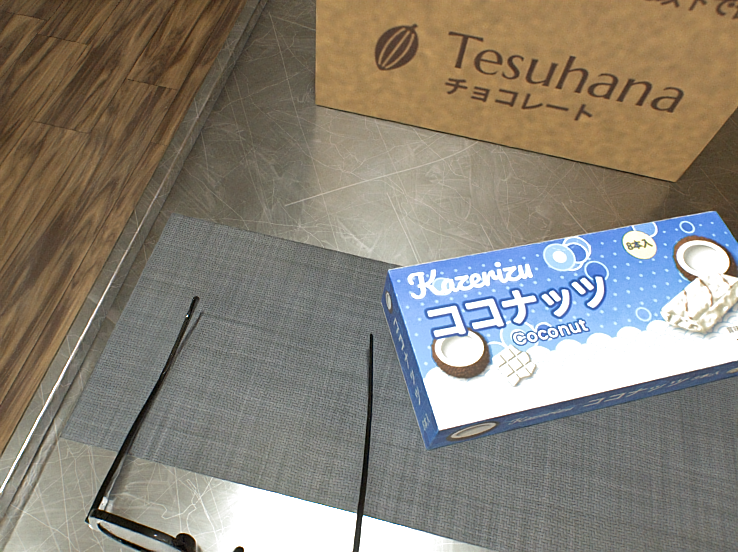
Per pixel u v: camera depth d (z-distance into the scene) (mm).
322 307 405
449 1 400
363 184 465
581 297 373
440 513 341
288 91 513
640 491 355
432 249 437
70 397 364
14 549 320
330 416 366
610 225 459
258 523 334
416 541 334
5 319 1243
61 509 331
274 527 333
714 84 405
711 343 362
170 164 444
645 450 368
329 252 428
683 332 364
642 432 373
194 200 446
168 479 343
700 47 386
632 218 464
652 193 479
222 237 429
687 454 368
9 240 1342
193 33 1743
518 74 435
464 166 481
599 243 395
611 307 371
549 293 373
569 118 457
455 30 417
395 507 341
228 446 353
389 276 372
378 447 358
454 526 338
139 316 393
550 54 415
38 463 343
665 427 376
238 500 340
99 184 1438
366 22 427
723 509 352
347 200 456
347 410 369
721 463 366
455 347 349
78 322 374
